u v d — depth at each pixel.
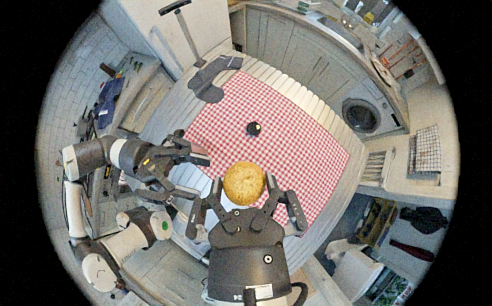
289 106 0.481
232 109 0.480
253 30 0.707
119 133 0.418
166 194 0.146
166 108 0.485
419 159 0.206
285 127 0.474
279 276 0.060
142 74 0.357
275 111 0.479
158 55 0.348
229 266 0.065
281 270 0.065
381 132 0.704
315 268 0.633
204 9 0.284
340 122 0.478
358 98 0.700
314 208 0.451
